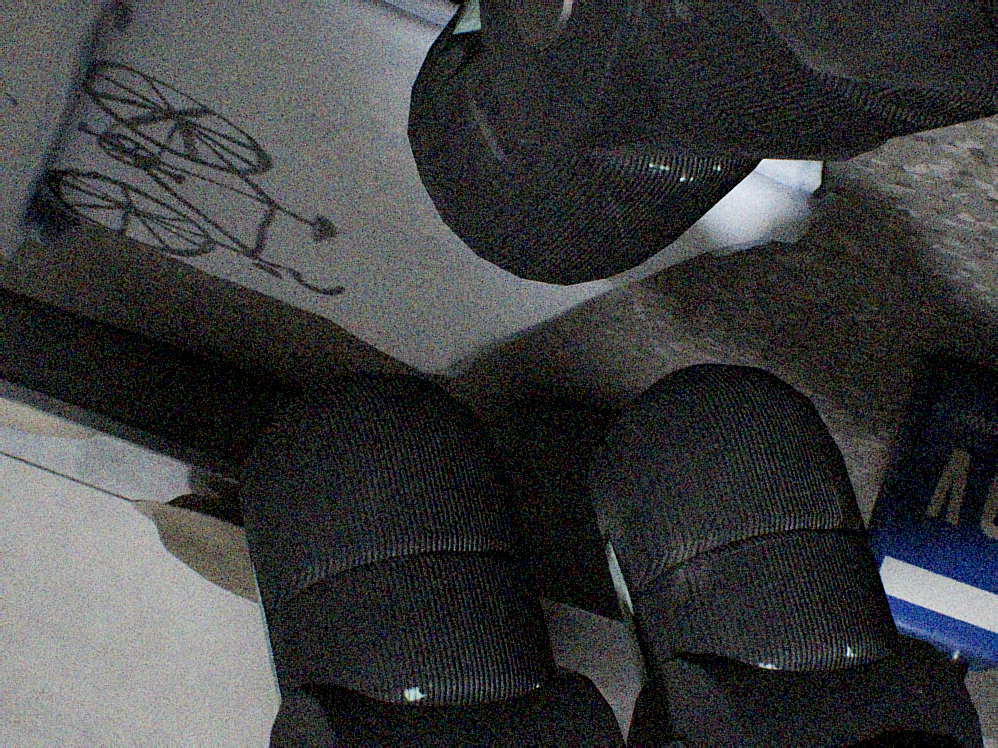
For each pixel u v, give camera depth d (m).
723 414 0.173
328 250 0.381
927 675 0.166
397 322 0.412
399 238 0.354
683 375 0.178
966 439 0.344
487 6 0.155
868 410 0.397
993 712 0.679
